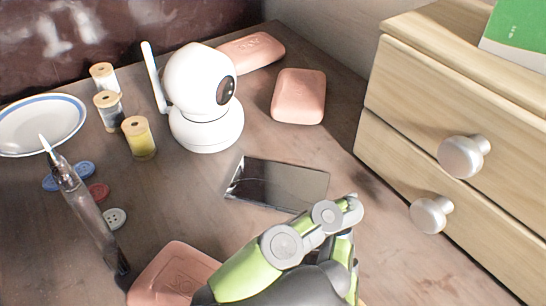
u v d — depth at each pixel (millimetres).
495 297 291
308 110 418
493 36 257
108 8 518
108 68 451
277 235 177
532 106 225
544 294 263
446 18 301
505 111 233
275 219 345
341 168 388
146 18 556
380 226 338
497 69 249
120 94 477
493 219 274
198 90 345
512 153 240
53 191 372
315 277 168
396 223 340
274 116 429
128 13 537
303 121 425
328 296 165
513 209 256
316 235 186
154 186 374
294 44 568
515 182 247
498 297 291
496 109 237
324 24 546
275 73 514
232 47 512
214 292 159
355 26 494
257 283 161
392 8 431
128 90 490
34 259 319
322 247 199
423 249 321
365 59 503
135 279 305
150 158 402
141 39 572
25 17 469
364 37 488
